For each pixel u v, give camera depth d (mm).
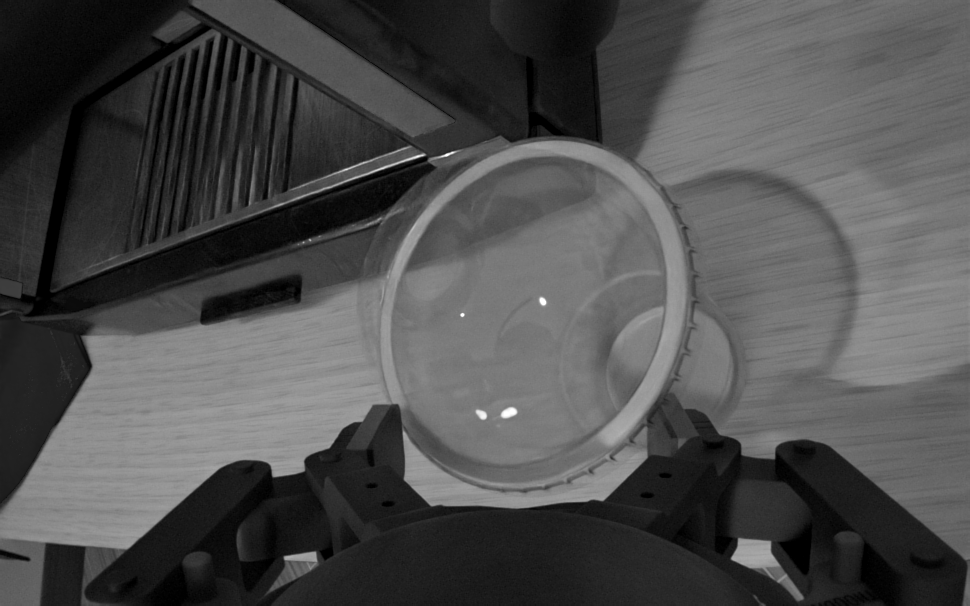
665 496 129
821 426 258
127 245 430
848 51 285
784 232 283
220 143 400
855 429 251
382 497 135
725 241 295
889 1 280
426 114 247
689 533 142
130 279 413
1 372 607
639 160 326
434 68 229
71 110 513
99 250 446
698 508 140
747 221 292
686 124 317
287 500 160
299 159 354
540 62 287
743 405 275
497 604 64
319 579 79
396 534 82
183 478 446
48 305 466
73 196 487
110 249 438
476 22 252
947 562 108
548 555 73
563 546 75
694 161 311
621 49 346
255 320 443
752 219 291
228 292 396
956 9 264
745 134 301
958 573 105
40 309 472
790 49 299
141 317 441
